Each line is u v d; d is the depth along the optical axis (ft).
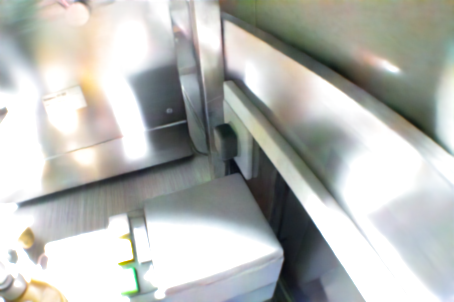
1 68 1.045
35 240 1.363
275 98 0.757
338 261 0.621
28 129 1.291
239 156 1.178
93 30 1.121
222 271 0.733
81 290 1.134
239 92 0.999
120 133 1.517
